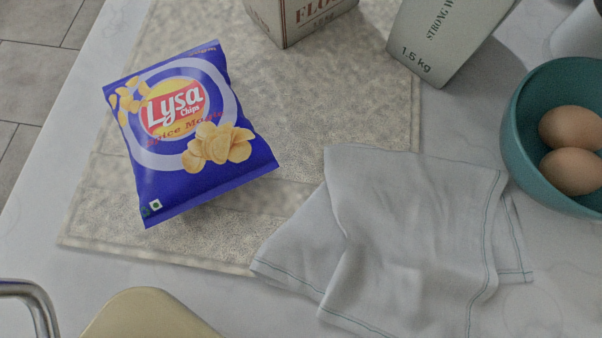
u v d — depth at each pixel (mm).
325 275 277
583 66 288
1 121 1377
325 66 355
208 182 279
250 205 303
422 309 260
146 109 290
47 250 295
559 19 380
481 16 250
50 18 1567
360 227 280
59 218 305
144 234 295
